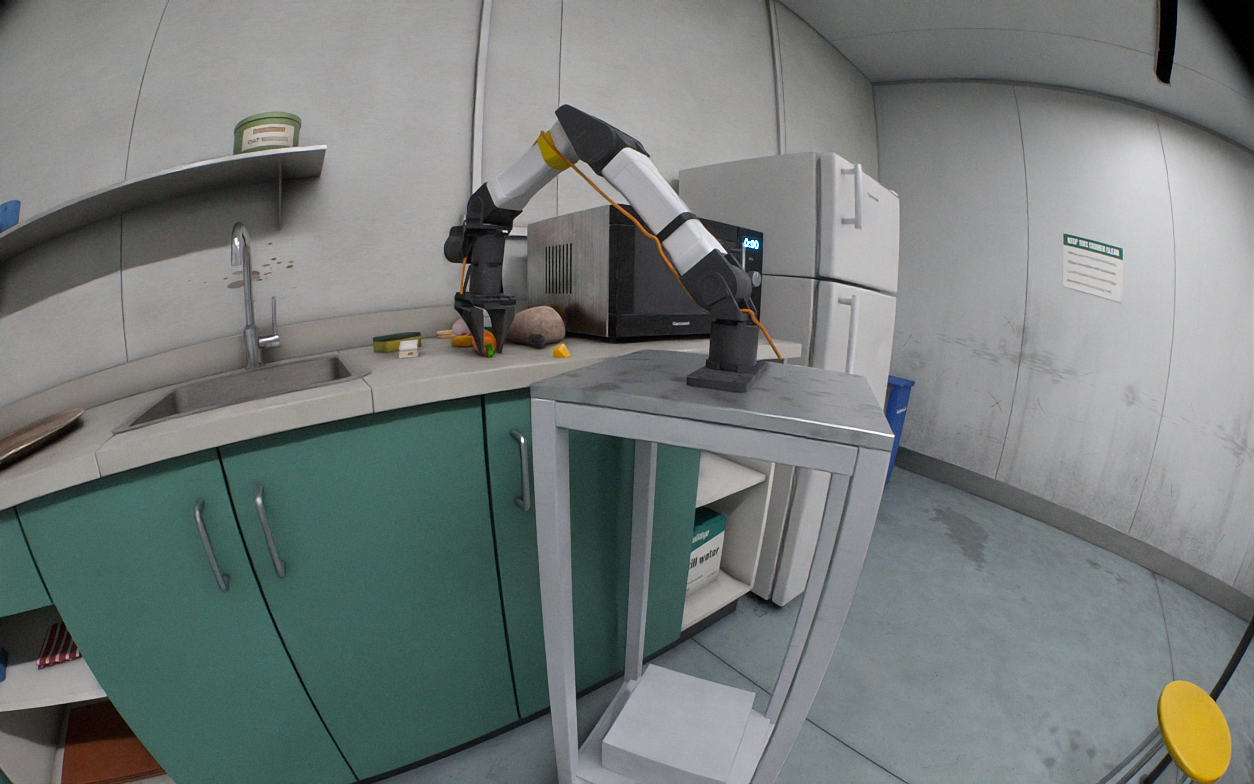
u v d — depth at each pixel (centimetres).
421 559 70.8
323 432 56.3
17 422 45.7
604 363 65.6
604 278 91.1
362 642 67.9
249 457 50.5
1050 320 170.5
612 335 93.0
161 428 42.1
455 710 83.8
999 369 206.5
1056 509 185.5
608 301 91.8
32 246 37.1
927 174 206.9
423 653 75.7
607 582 98.1
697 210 138.9
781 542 142.7
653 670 95.6
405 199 99.9
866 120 211.6
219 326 82.0
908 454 270.9
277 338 85.9
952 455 244.2
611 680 122.5
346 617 65.1
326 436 56.7
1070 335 161.5
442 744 84.3
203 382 74.4
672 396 47.0
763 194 117.5
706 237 53.1
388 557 67.2
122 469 37.3
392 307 107.9
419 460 66.2
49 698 29.6
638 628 99.0
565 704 69.1
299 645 60.9
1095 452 159.4
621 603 103.1
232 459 49.0
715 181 129.6
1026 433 198.4
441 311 114.4
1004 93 138.2
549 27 100.2
